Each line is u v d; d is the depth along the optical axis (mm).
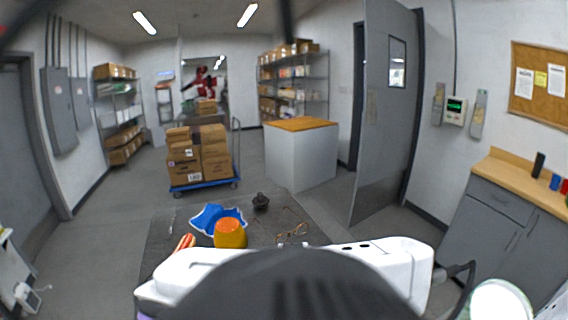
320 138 2368
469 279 69
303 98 3082
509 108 790
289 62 4223
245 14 3042
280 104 4370
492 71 862
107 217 1817
